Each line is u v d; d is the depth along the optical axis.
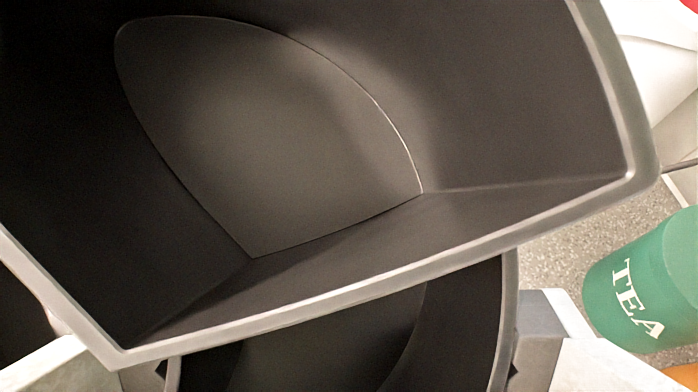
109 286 0.070
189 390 0.090
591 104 0.051
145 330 0.069
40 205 0.071
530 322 0.092
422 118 0.122
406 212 0.122
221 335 0.058
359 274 0.060
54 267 0.062
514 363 0.092
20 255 0.060
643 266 0.418
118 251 0.081
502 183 0.085
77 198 0.084
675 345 0.442
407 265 0.054
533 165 0.070
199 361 0.095
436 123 0.113
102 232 0.082
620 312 0.454
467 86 0.083
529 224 0.050
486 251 0.051
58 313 0.060
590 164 0.055
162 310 0.078
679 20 0.369
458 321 0.118
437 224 0.076
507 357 0.091
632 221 0.555
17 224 0.063
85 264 0.069
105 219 0.087
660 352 0.493
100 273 0.071
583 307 0.506
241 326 0.058
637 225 0.553
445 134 0.110
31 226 0.065
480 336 0.101
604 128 0.051
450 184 0.122
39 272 0.060
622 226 0.551
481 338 0.101
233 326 0.058
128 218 0.096
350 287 0.055
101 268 0.072
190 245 0.115
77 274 0.065
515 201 0.065
